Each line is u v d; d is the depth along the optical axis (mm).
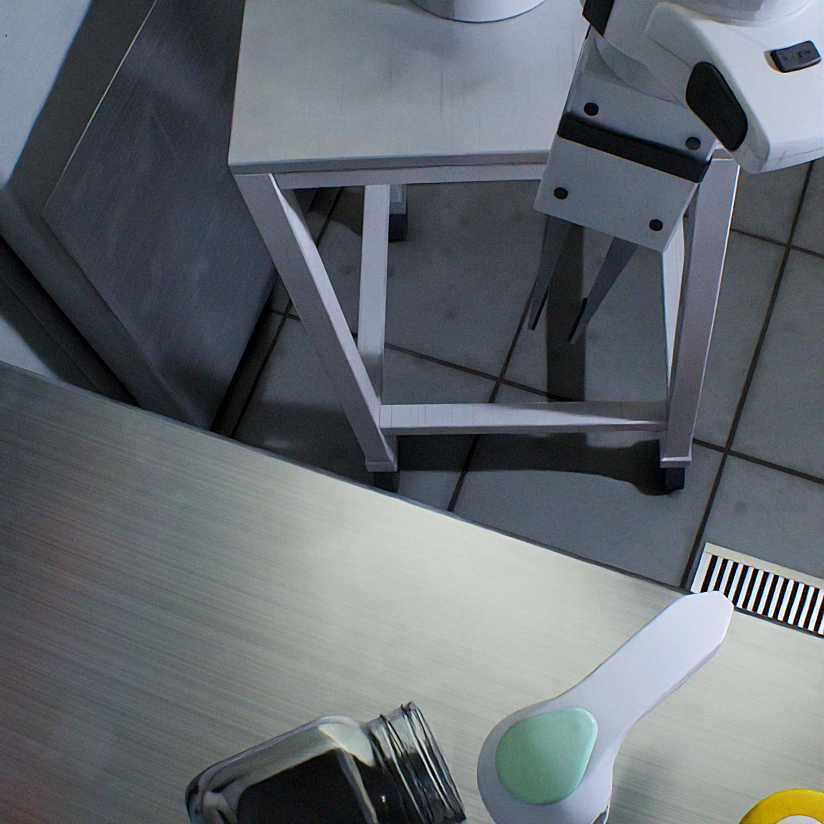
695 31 475
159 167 1424
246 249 1716
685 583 1664
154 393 1625
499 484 1738
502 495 1733
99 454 856
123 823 774
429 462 1760
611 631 777
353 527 818
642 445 1731
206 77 1459
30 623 824
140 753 788
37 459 861
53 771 790
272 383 1826
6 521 849
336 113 1036
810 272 1781
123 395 1690
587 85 542
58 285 1369
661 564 1676
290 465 837
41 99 1171
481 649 783
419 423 1561
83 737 795
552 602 787
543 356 1789
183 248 1542
